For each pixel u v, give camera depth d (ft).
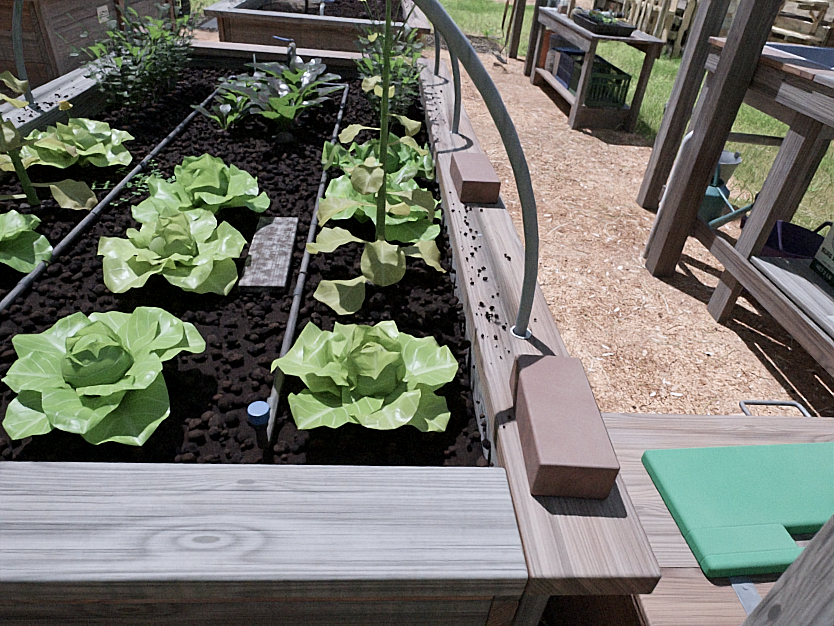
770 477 2.886
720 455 2.983
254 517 1.918
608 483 2.038
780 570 2.511
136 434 2.404
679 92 8.459
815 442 3.249
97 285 3.441
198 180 4.068
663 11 21.865
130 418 2.467
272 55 8.289
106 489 1.960
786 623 1.373
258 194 4.835
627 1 25.142
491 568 1.837
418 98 8.440
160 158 5.282
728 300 6.562
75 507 1.892
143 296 3.481
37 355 2.579
